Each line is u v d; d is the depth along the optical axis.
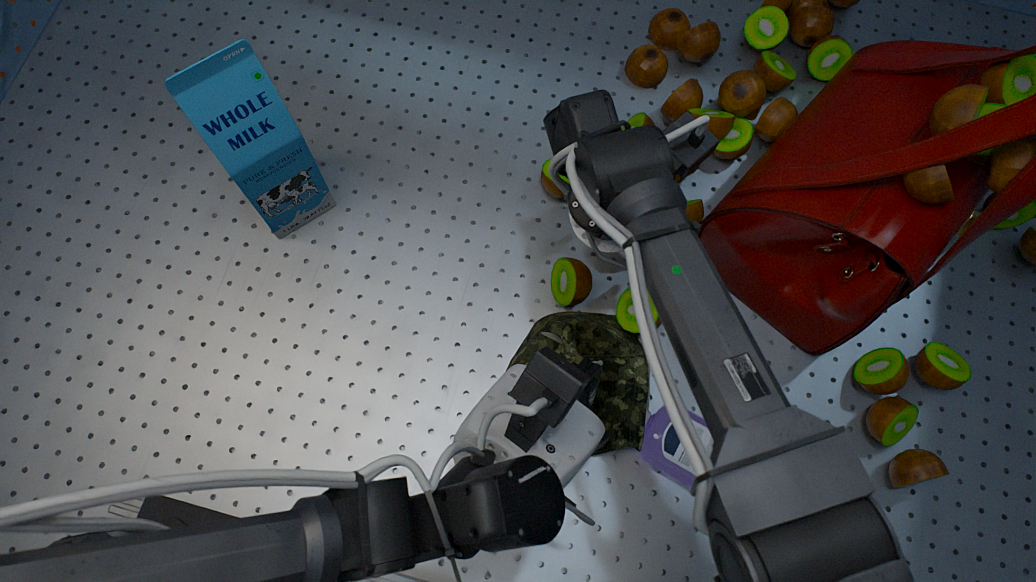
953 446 0.763
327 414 0.750
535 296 0.801
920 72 0.715
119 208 0.817
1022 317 0.814
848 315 0.697
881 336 0.800
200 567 0.363
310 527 0.402
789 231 0.687
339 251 0.810
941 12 0.951
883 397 0.778
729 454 0.366
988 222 0.589
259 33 0.901
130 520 0.364
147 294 0.785
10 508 0.316
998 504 0.745
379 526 0.423
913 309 0.812
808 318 0.748
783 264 0.748
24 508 0.318
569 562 0.712
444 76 0.890
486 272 0.808
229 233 0.812
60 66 0.874
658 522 0.727
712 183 0.855
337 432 0.744
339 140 0.855
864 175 0.624
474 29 0.914
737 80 0.809
